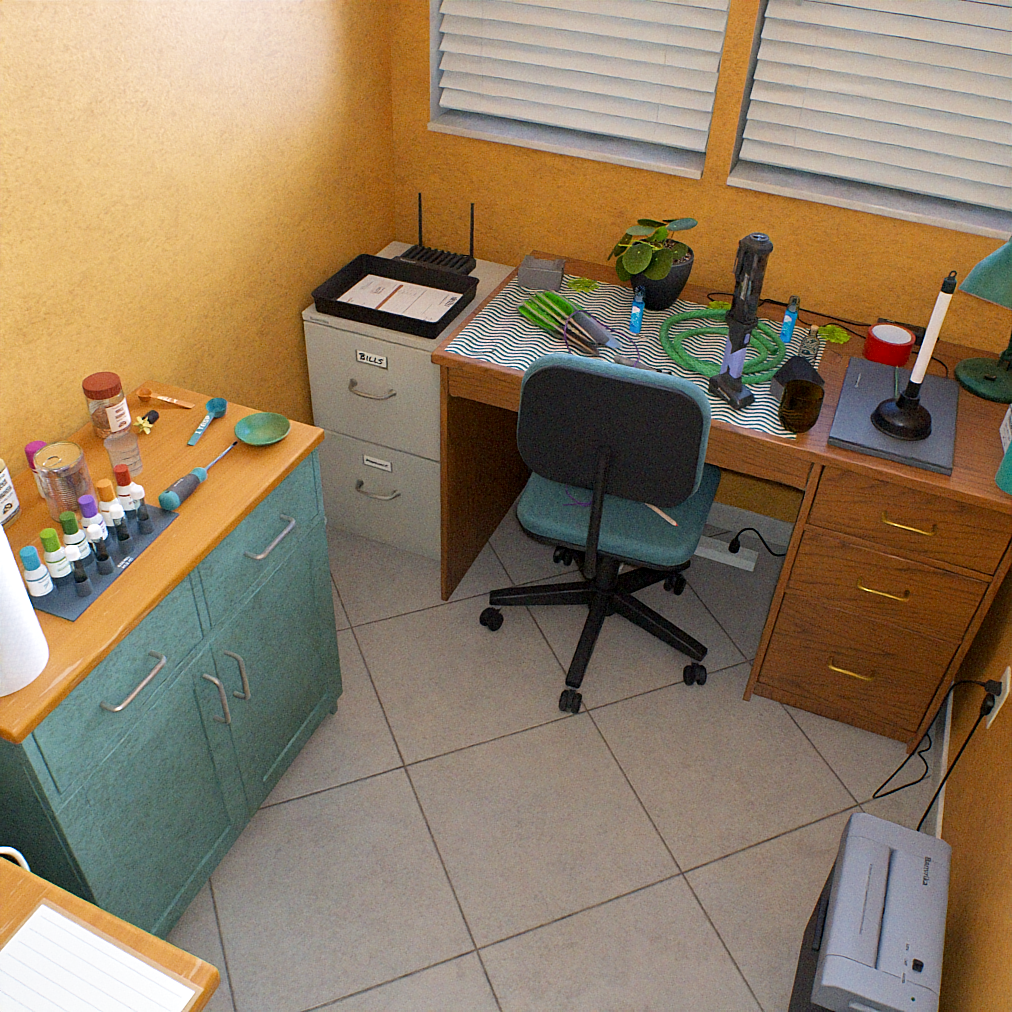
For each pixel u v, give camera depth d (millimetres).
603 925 1860
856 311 2297
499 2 2262
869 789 2128
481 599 2550
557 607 2538
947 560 1870
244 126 1935
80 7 1470
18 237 1492
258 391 2265
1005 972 1332
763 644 2186
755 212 2256
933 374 2082
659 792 2104
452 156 2481
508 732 2216
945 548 1856
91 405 1681
